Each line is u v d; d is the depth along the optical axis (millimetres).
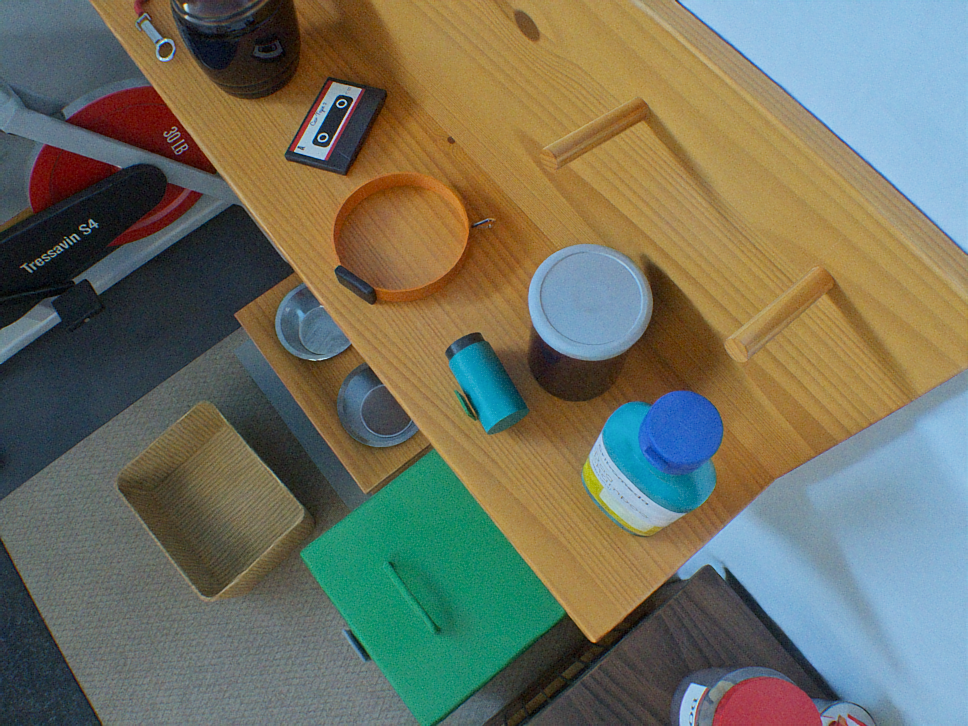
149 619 1500
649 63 386
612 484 484
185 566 1401
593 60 427
